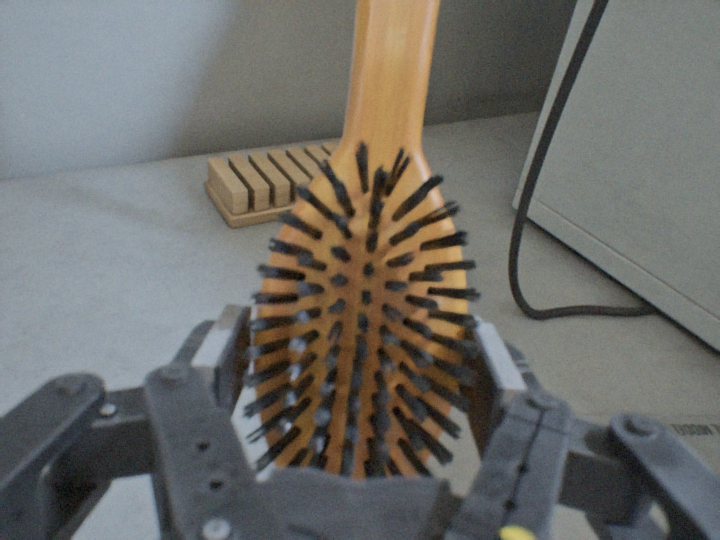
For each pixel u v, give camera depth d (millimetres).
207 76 597
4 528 82
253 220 503
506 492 80
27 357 351
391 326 155
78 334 372
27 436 91
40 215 481
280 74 639
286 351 155
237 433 88
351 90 153
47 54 509
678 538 89
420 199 131
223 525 67
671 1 394
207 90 606
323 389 132
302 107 679
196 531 66
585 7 453
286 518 80
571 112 487
